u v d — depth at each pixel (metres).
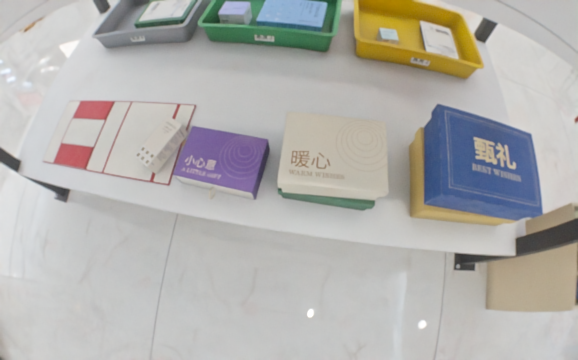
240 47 0.652
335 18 0.598
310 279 0.697
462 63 0.562
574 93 0.989
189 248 0.721
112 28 0.684
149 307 0.660
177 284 0.686
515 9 0.064
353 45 0.656
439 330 0.639
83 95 0.614
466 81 0.627
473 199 0.363
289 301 0.677
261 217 0.502
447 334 0.634
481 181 0.372
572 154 0.841
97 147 0.552
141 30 0.600
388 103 0.592
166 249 0.719
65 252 0.701
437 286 0.684
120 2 0.676
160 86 0.611
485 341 0.616
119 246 0.717
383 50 0.595
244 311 0.666
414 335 0.638
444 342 0.626
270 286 0.690
